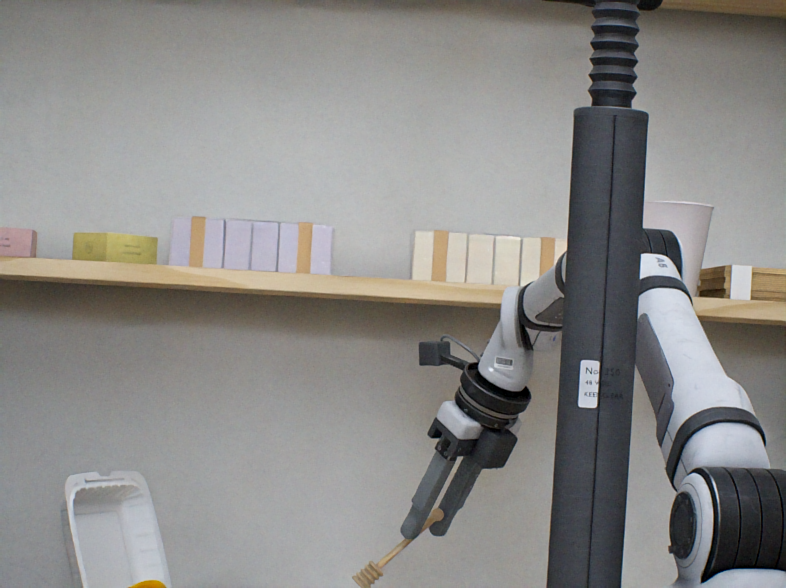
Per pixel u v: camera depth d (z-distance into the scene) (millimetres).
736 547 1399
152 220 2386
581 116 1425
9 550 2375
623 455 1419
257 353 2388
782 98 2411
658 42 2407
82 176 2384
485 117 2400
